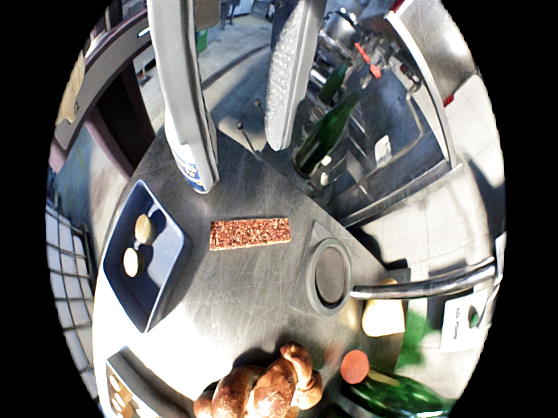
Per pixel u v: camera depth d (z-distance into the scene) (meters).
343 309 0.226
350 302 0.236
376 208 0.368
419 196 0.224
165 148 0.184
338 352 0.212
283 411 0.096
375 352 0.238
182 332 0.137
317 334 0.208
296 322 0.201
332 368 0.199
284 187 0.250
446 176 0.131
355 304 0.239
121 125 0.230
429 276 0.189
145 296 0.123
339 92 1.825
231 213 0.206
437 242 0.189
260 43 1.916
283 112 0.076
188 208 0.183
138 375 0.070
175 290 0.149
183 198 0.182
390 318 0.178
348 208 0.510
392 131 0.358
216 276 0.178
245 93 1.395
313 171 0.532
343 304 0.216
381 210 0.344
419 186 0.217
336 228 0.275
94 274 0.358
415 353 0.133
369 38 0.265
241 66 1.517
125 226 0.112
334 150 0.573
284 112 0.075
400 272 0.279
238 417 0.083
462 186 0.108
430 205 0.241
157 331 0.120
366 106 0.603
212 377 0.133
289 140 0.095
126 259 0.106
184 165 0.135
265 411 0.093
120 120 0.215
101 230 0.497
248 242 0.195
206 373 0.132
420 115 0.218
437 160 0.156
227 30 1.763
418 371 0.095
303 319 0.206
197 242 0.178
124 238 0.114
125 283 0.106
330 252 0.241
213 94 1.238
